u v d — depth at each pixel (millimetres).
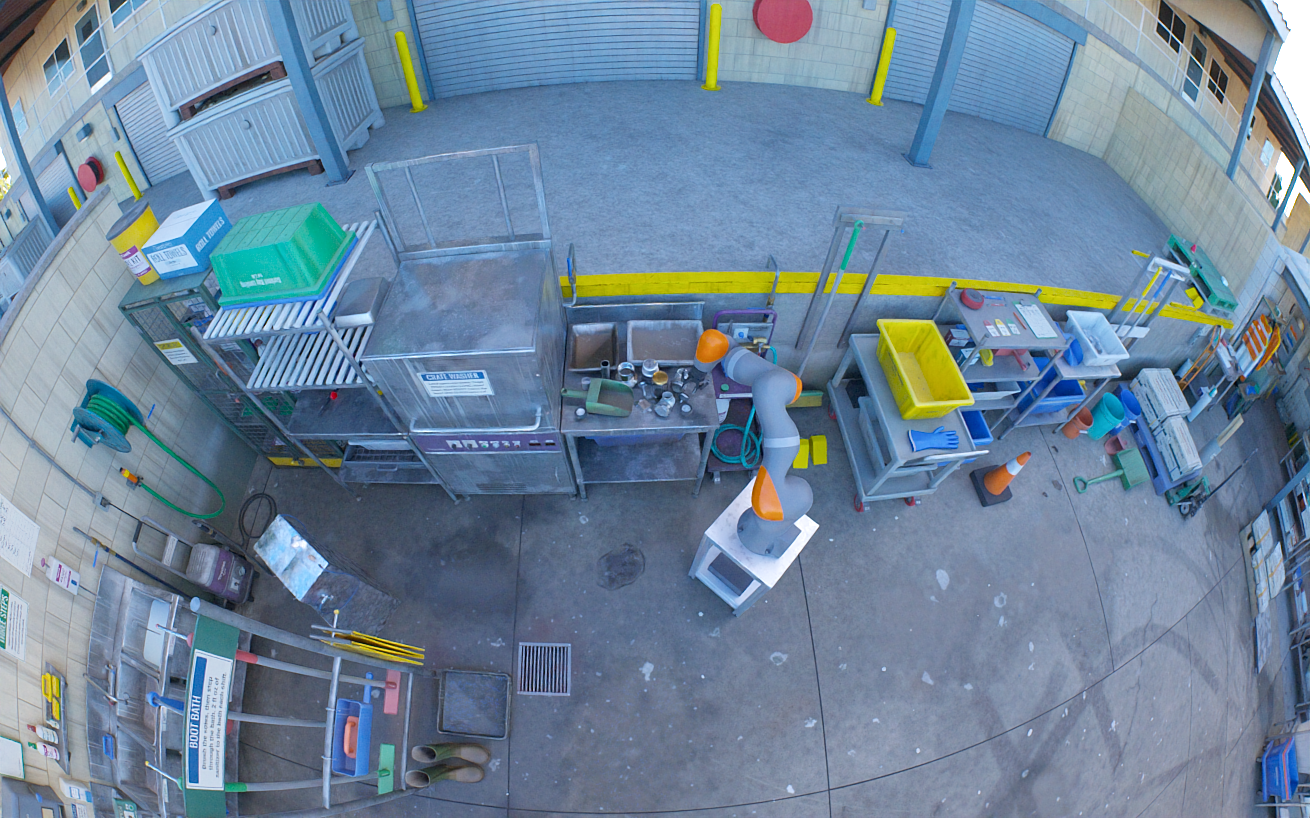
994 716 1911
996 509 2724
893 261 2617
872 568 2582
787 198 3027
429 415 2108
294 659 2275
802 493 1640
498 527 2843
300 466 3041
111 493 1700
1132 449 2751
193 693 755
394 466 2753
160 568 2003
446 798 1872
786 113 4024
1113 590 2187
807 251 2662
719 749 2043
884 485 2648
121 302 1649
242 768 1770
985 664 2121
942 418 2372
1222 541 2012
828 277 2509
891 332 2546
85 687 1050
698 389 2347
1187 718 1158
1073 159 4208
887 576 2542
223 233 1777
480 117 4124
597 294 2558
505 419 2143
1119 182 4075
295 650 2311
